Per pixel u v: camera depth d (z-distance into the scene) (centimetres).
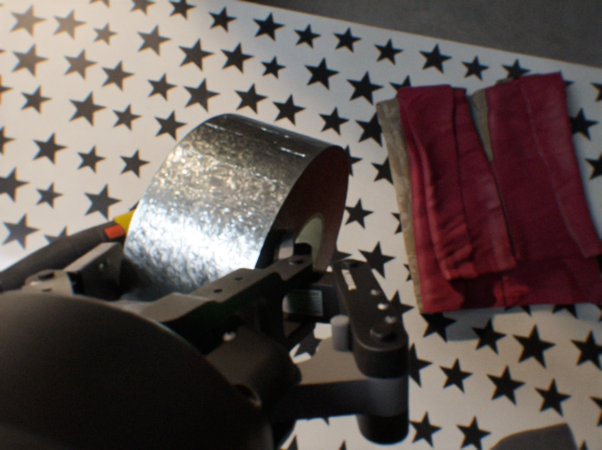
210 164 19.1
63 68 57.6
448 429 49.0
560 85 53.9
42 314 6.6
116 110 56.5
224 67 58.0
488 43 140.0
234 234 17.7
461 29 140.9
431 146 53.4
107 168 54.8
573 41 140.6
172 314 10.4
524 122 55.2
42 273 15.5
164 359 6.9
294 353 50.5
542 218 52.6
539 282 51.9
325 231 25.9
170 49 58.4
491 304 51.6
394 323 11.0
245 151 19.5
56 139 55.5
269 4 141.7
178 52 58.4
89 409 5.3
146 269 18.6
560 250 51.6
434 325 51.4
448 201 52.9
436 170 53.0
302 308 15.3
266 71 58.0
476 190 53.7
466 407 49.6
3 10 59.2
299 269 14.9
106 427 5.3
